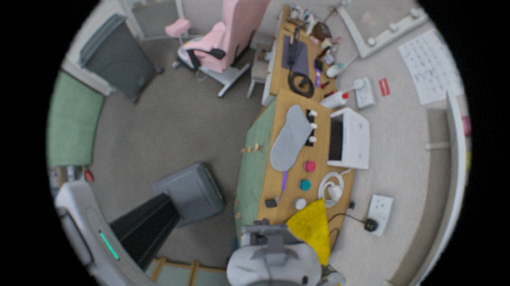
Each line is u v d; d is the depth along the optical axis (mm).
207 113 1157
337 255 364
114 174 798
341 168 426
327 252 343
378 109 362
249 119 1255
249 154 755
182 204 803
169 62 1065
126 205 810
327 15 634
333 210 407
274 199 351
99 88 573
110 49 271
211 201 866
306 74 574
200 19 845
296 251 84
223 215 1116
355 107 498
